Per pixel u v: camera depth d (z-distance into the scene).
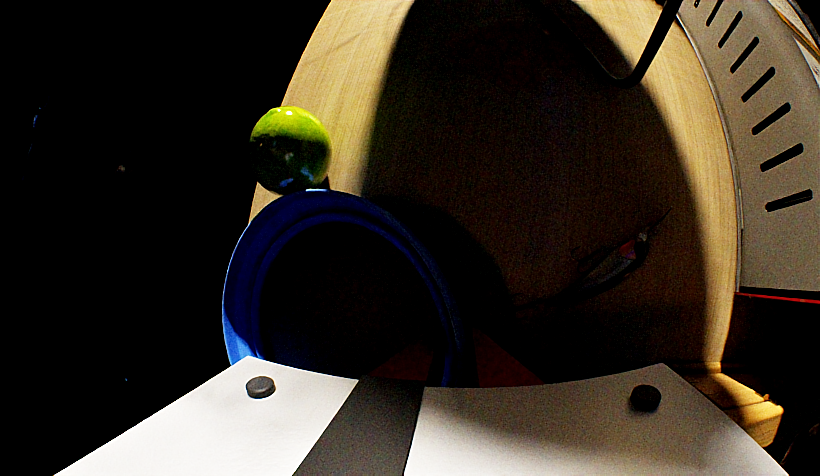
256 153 0.120
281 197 0.138
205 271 0.920
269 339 0.179
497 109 0.129
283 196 0.137
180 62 1.587
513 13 0.126
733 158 0.058
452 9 0.143
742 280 0.052
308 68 0.193
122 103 1.271
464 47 0.138
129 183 0.695
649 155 0.094
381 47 0.163
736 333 0.060
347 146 0.165
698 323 0.076
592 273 0.101
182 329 1.750
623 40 0.095
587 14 0.104
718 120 0.068
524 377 0.069
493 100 0.130
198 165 0.856
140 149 0.658
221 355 1.415
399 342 0.136
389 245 0.145
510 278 0.122
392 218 0.110
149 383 1.602
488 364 0.081
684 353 0.078
